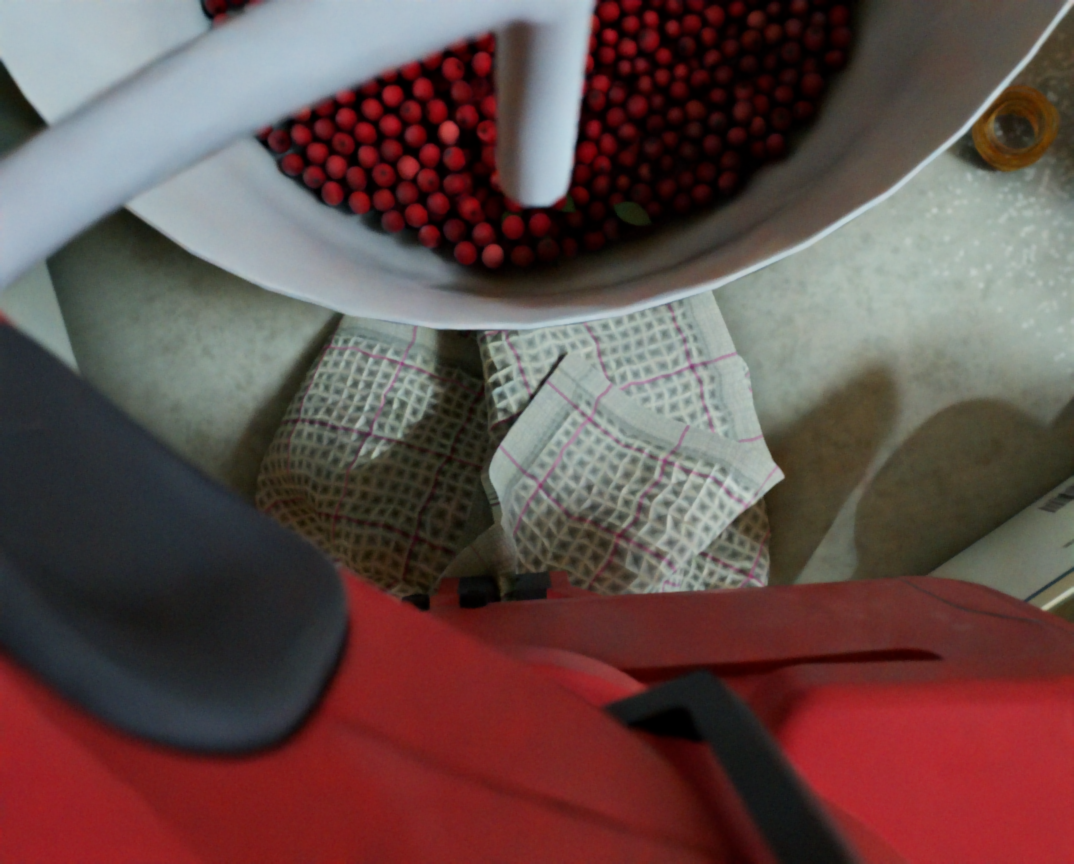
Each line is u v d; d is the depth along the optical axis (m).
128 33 0.211
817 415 0.272
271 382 0.295
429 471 0.249
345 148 0.233
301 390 0.277
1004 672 0.091
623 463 0.237
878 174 0.160
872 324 0.268
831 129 0.220
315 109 0.234
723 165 0.229
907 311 0.266
